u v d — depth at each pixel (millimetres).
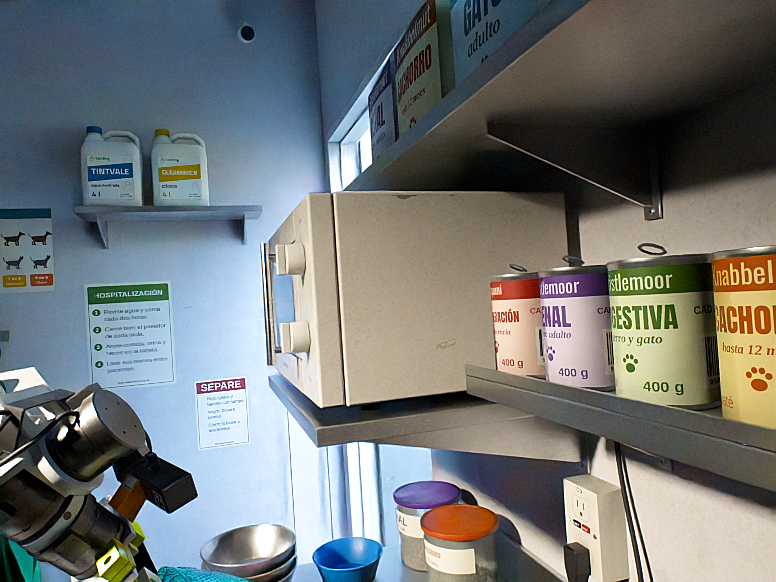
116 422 456
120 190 1899
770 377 305
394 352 666
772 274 303
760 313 308
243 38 2083
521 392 515
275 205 2242
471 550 898
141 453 463
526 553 924
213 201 2167
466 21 685
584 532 725
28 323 1955
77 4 2039
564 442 770
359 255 657
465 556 897
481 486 1097
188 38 2158
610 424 401
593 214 736
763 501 528
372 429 623
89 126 1911
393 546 1159
